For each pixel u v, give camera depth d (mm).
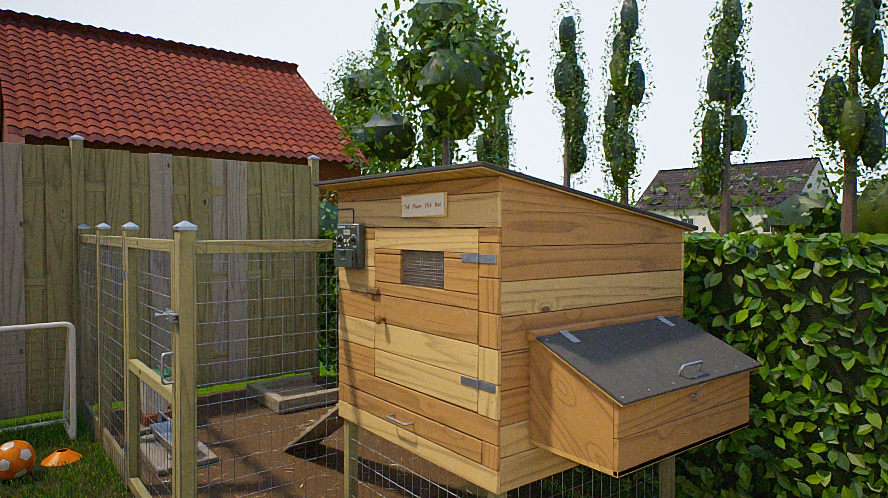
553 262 1939
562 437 1786
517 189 1832
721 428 1968
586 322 2028
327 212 8478
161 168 4425
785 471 2277
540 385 1850
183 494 2244
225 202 4730
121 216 4275
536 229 1887
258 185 4886
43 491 2966
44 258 4025
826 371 2158
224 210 4727
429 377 2066
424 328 2083
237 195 4766
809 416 2194
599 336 1942
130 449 2925
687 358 1954
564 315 1977
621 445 1644
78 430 3859
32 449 3154
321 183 2470
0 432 3750
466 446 1916
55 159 4031
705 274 2502
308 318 5164
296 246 2488
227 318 4764
